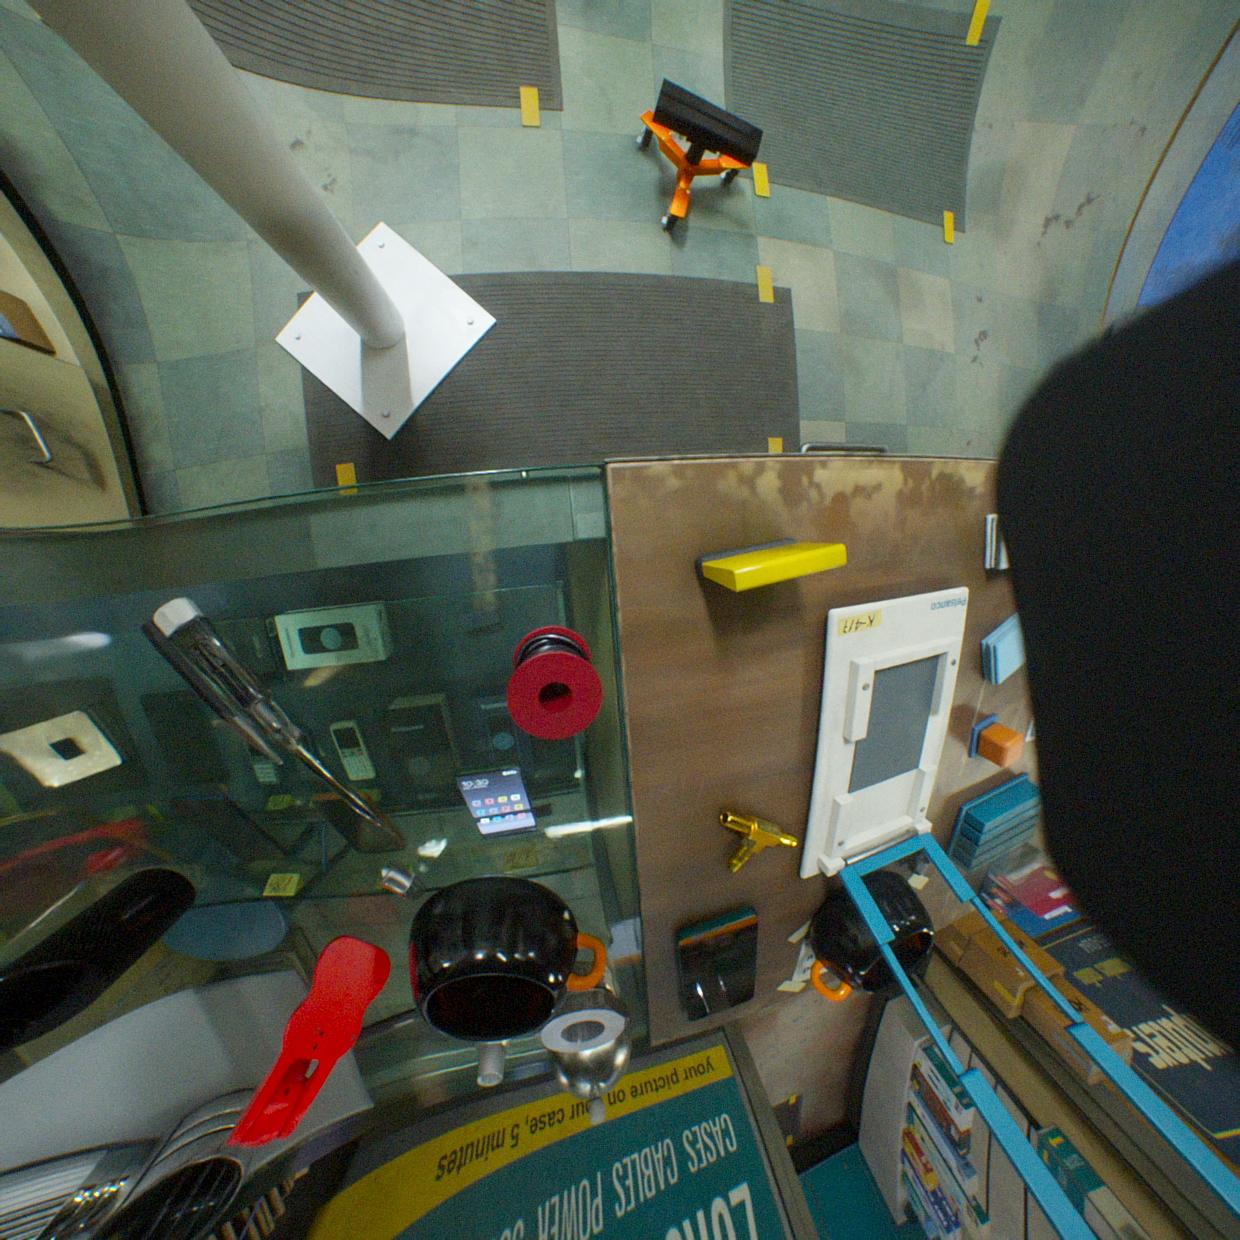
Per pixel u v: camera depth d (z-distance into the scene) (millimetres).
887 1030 1968
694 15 876
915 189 1097
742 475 216
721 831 264
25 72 694
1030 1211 1695
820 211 1058
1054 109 1143
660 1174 1255
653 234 990
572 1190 1242
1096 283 1335
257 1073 232
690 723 240
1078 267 1300
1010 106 1109
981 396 1312
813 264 1090
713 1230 1174
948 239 1156
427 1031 256
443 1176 1292
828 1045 2135
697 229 1008
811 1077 2196
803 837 283
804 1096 2238
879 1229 2148
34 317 695
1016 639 273
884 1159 2123
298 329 852
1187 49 1199
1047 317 1316
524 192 903
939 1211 1888
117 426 778
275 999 223
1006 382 1328
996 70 1075
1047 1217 147
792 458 220
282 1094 169
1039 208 1210
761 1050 1962
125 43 293
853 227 1088
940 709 261
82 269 740
